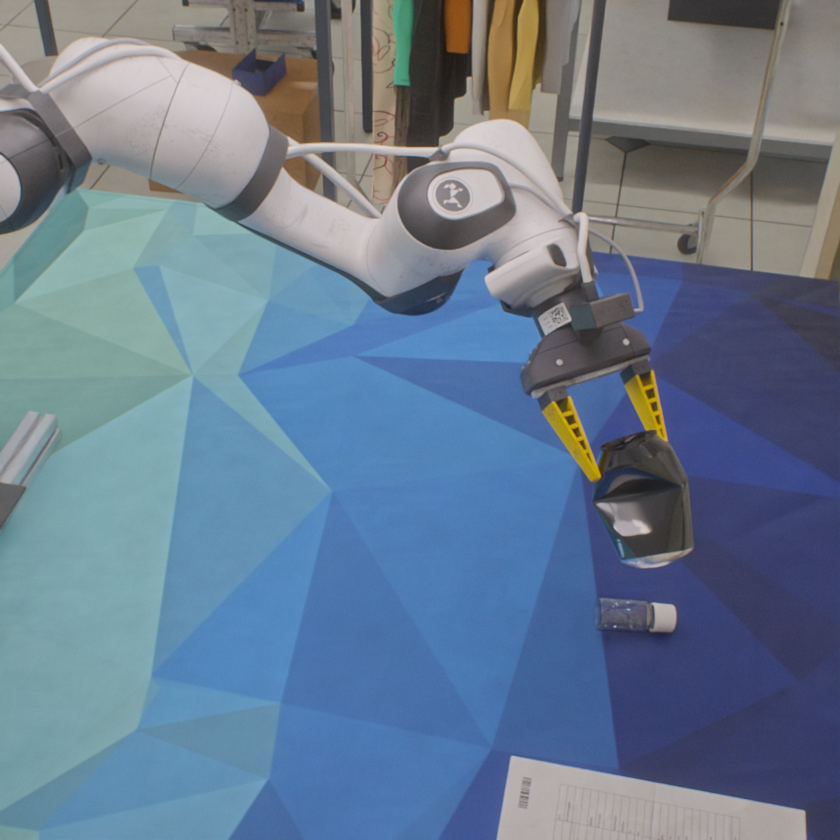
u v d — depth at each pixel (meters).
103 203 2.075
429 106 2.767
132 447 1.614
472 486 1.562
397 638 1.376
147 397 1.691
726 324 1.827
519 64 2.686
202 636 1.377
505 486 1.562
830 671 1.346
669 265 1.945
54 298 1.866
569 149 3.948
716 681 1.335
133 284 1.896
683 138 3.607
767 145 3.566
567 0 2.717
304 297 1.872
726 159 3.905
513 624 1.393
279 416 1.663
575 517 1.522
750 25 4.105
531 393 1.114
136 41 1.078
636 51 3.968
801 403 1.690
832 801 1.225
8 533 1.495
